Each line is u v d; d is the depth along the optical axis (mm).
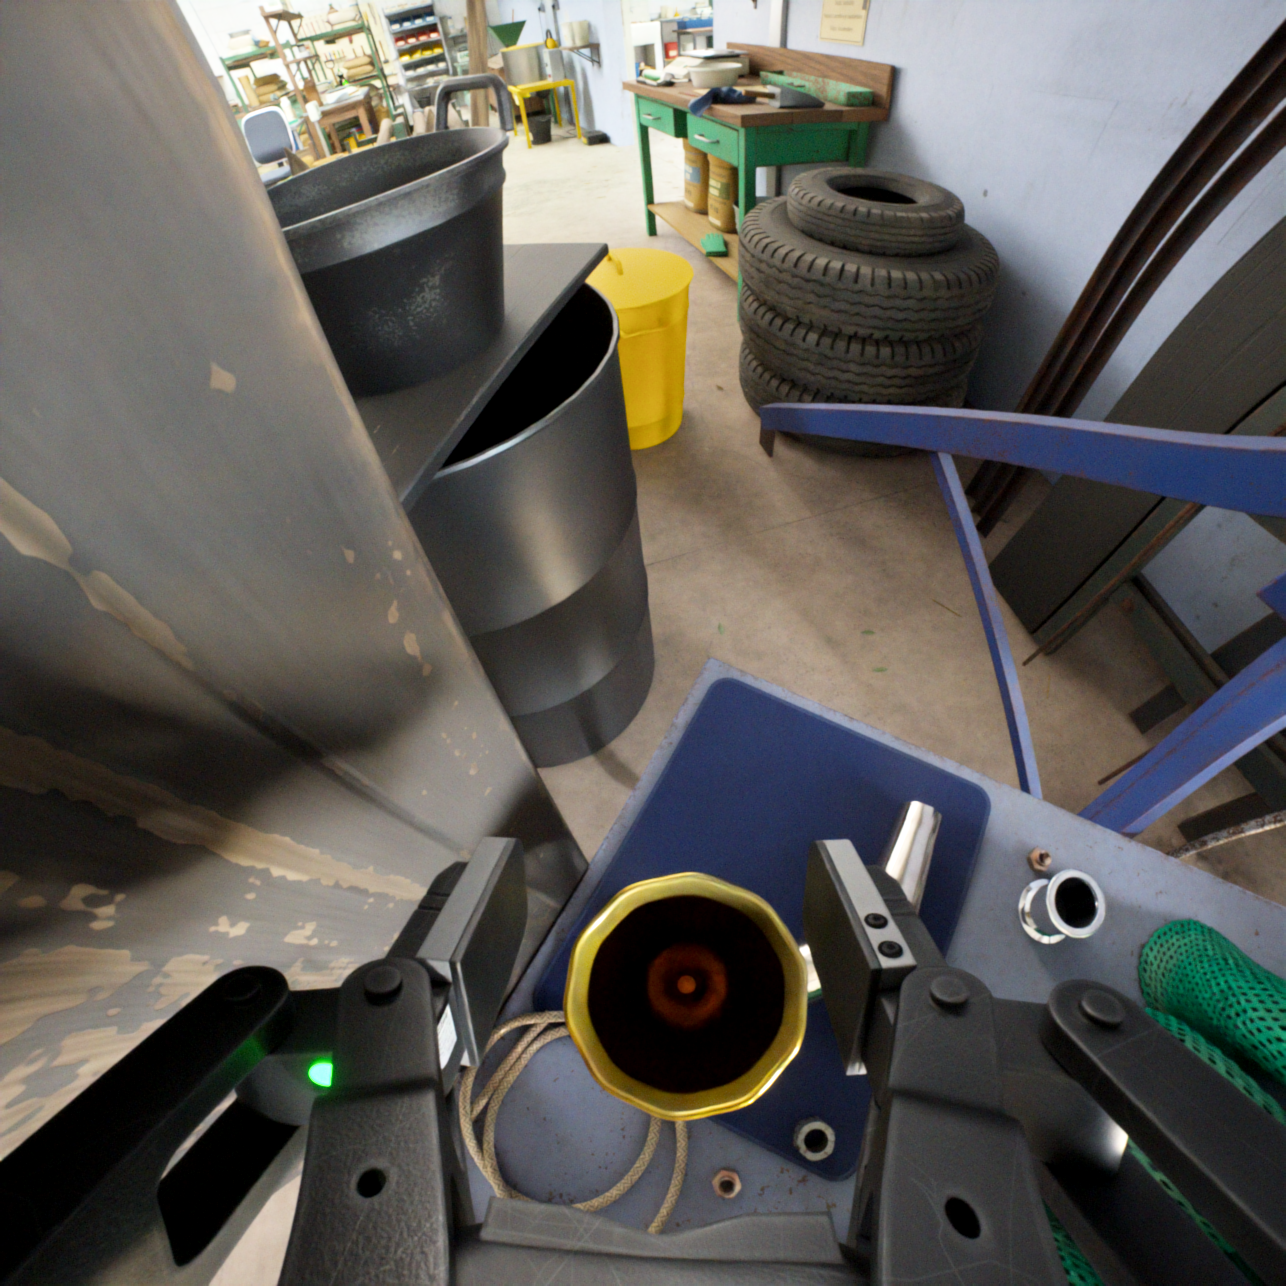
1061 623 1220
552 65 4173
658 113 2149
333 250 454
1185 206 824
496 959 88
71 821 60
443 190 463
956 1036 53
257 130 3732
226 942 98
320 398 74
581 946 179
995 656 984
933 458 997
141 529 57
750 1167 335
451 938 77
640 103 2278
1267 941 357
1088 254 1161
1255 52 744
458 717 154
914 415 987
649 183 2670
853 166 1764
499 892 92
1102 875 409
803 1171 328
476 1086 386
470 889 89
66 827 60
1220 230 893
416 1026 59
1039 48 1069
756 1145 343
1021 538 1307
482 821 205
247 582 76
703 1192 328
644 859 474
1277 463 414
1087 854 421
